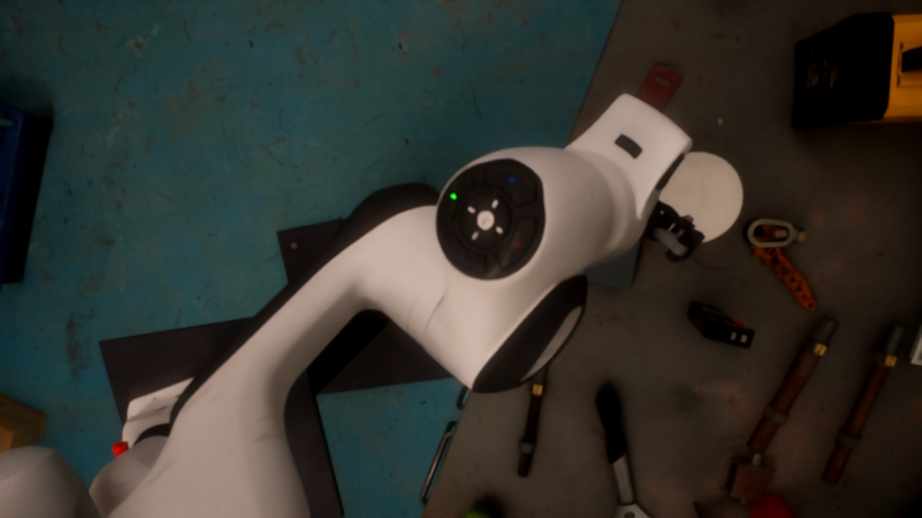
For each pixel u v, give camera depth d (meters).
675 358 0.875
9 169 1.777
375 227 0.441
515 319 0.391
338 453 1.968
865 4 0.760
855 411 0.834
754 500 0.866
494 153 0.364
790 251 0.826
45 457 0.625
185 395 0.375
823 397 0.854
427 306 0.420
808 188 0.809
